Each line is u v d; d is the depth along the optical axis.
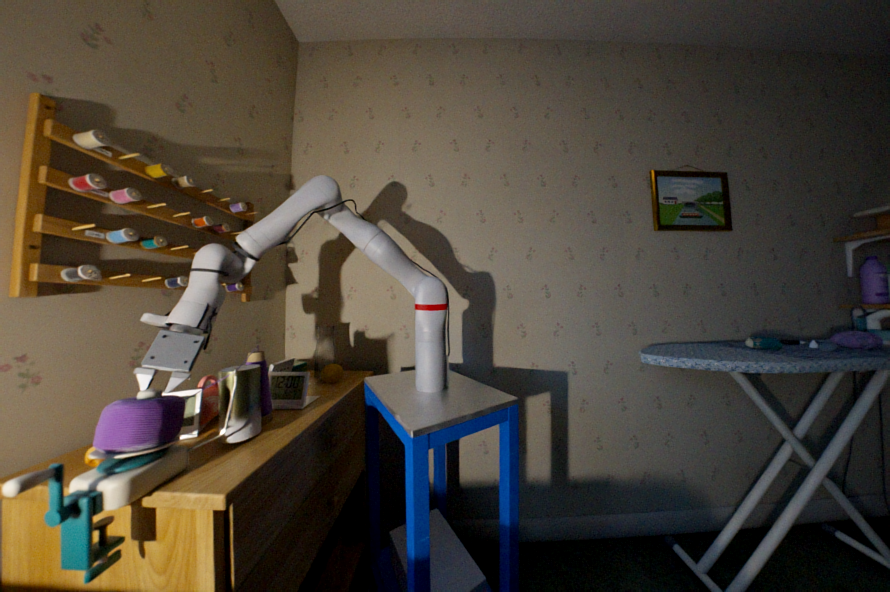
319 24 1.067
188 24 0.637
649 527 1.019
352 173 1.108
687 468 1.048
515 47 1.141
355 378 0.912
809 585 0.785
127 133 0.517
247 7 0.833
